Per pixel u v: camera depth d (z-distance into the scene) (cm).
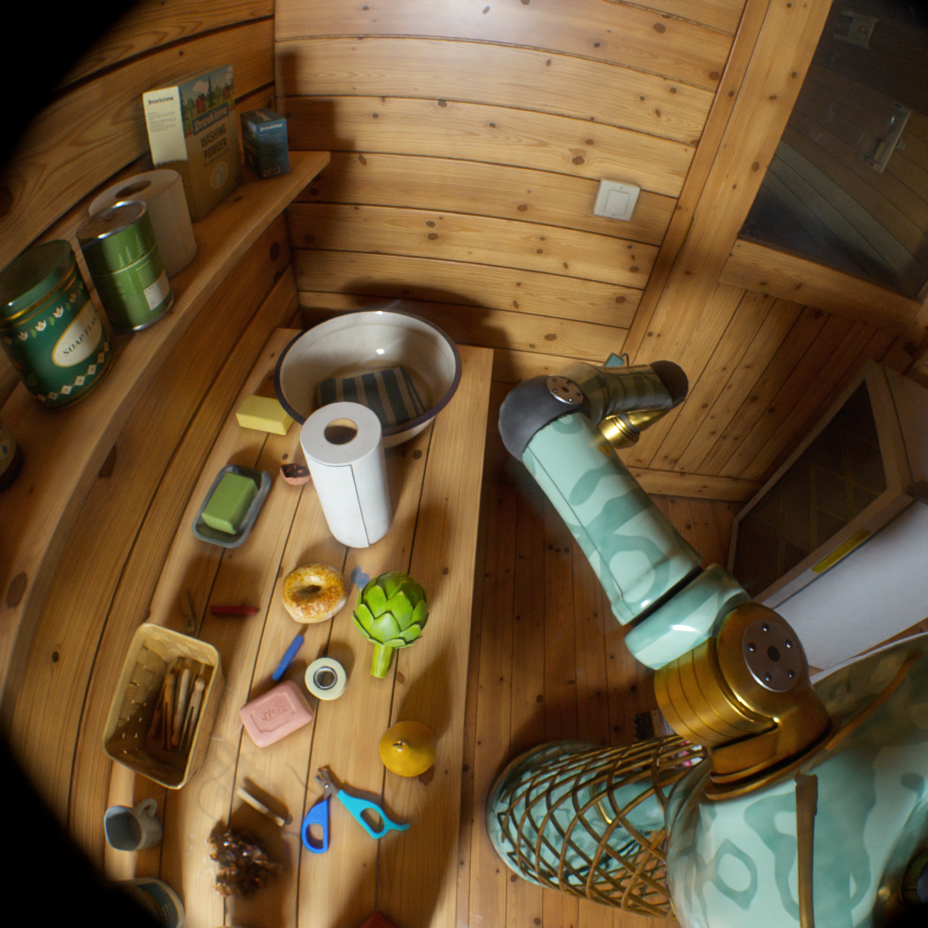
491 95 75.1
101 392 32.5
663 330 118.9
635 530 30.0
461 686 61.9
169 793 43.3
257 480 74.7
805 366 127.0
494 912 88.5
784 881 16.7
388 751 49.3
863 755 19.3
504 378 132.5
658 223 95.5
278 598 64.4
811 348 121.7
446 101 75.8
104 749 38.2
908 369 123.0
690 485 173.1
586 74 71.6
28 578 21.8
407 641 59.8
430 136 81.2
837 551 101.2
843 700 27.6
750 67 67.3
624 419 53.9
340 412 60.1
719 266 103.3
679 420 146.7
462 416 91.7
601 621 145.1
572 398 35.6
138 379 34.4
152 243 34.4
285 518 72.4
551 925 87.6
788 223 204.9
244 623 60.9
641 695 132.0
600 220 95.7
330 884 42.0
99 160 34.9
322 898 40.5
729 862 20.1
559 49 68.0
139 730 45.7
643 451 159.0
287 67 66.9
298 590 62.7
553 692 129.3
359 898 41.6
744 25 60.3
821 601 114.8
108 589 48.6
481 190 90.7
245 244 49.8
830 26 147.3
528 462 35.7
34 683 31.5
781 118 74.5
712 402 140.0
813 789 19.0
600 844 49.4
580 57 69.6
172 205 38.8
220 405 79.3
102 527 47.8
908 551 90.6
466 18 63.2
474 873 94.8
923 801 16.8
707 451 158.6
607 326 118.2
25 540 23.3
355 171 86.0
